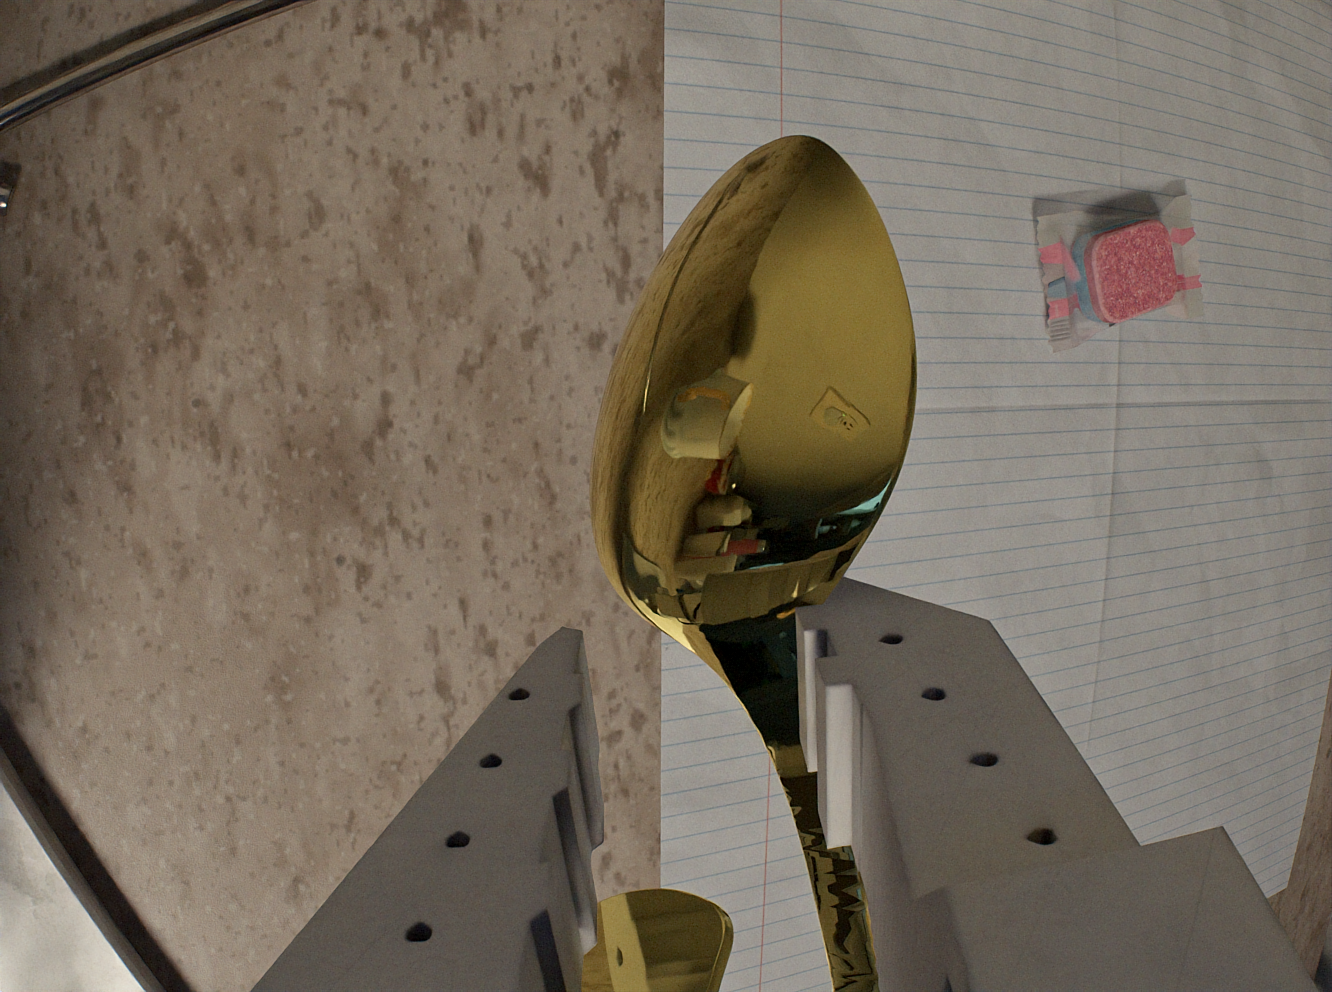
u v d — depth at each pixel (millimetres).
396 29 233
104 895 234
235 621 239
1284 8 351
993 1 295
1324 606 405
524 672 104
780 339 114
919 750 86
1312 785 426
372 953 71
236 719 242
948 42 291
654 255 266
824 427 109
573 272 259
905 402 107
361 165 235
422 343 247
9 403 211
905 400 108
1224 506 366
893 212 291
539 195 253
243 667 242
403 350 246
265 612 242
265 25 221
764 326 116
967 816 78
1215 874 56
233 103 221
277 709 246
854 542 107
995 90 299
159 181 218
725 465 114
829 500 108
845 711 97
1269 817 414
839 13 276
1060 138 312
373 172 237
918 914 68
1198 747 382
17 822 212
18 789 215
